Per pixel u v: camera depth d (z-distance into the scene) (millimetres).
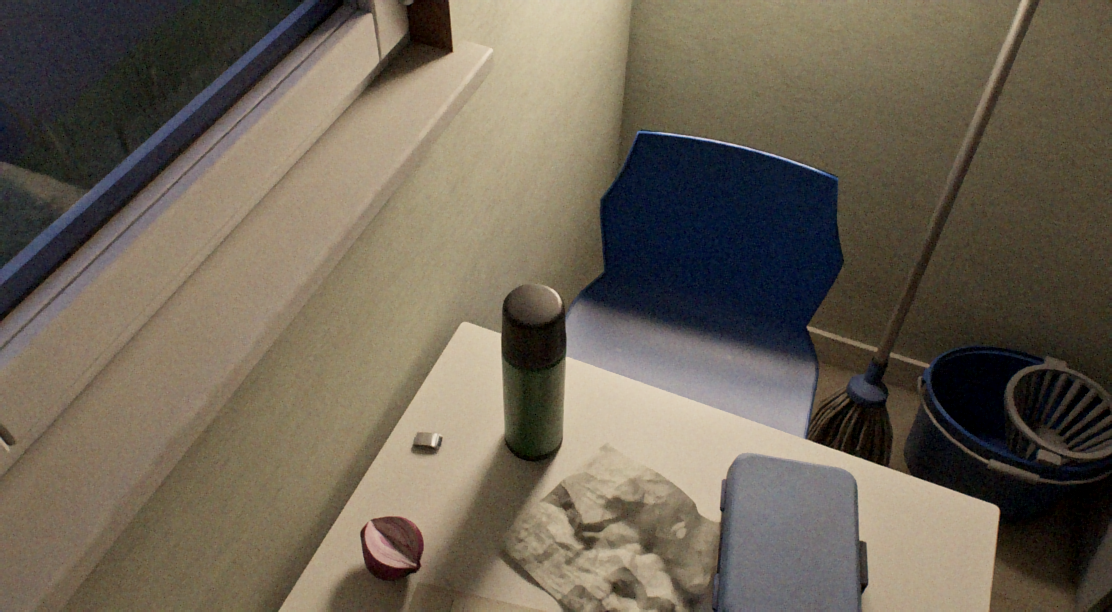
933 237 1609
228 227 847
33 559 639
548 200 1604
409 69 1034
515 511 1110
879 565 1070
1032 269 1784
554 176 1594
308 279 826
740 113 1802
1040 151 1607
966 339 1975
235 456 877
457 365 1255
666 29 1736
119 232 715
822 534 997
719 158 1494
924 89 1612
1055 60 1487
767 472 1047
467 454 1162
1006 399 1777
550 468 1150
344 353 1030
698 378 1597
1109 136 1539
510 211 1427
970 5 1480
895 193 1788
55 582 630
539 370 1012
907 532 1099
